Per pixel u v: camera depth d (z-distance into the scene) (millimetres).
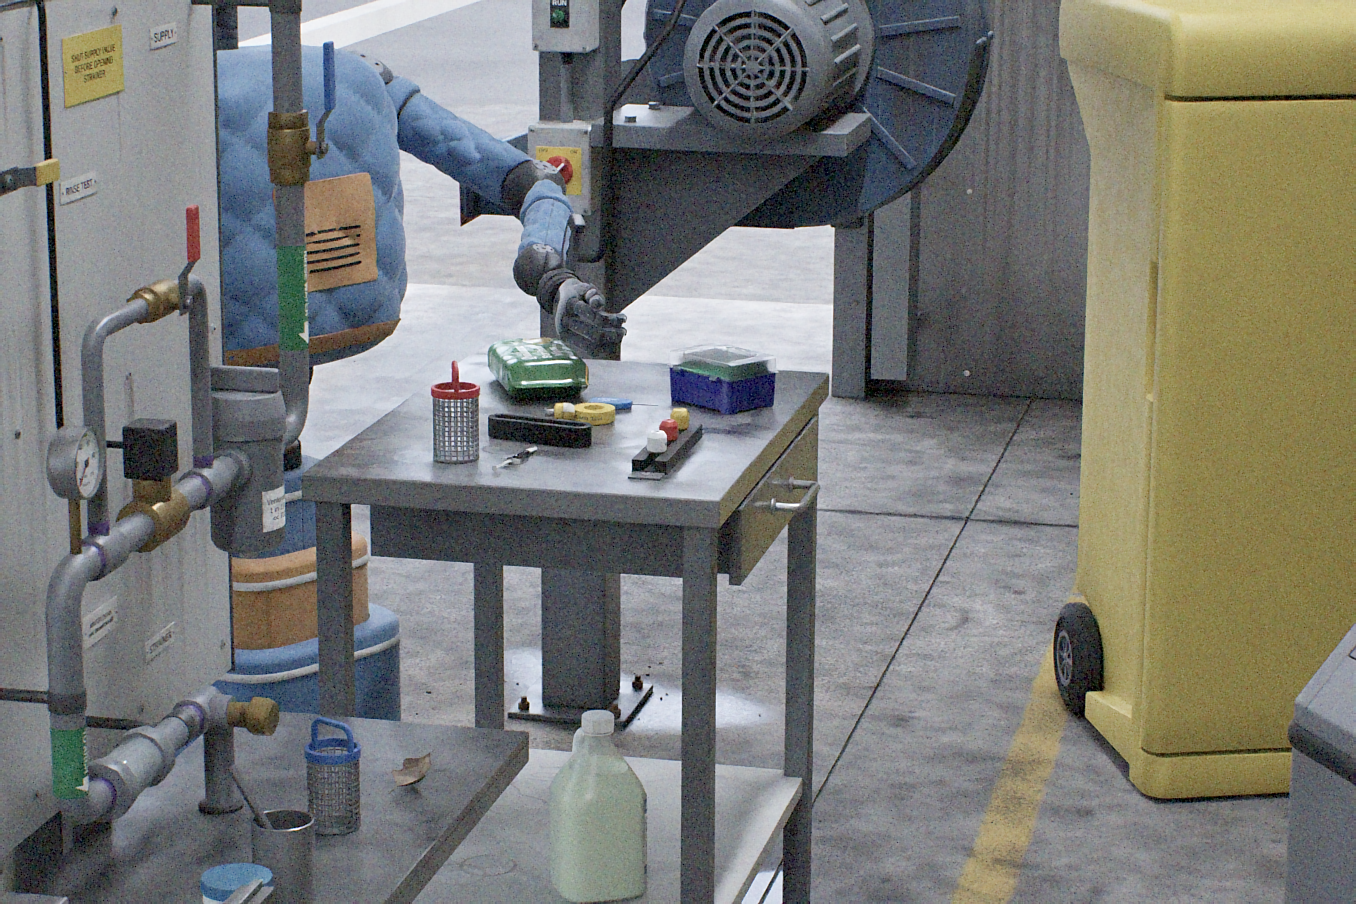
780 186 5364
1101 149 5381
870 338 8160
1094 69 5408
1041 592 6398
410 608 6256
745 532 3788
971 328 8120
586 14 5236
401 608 6256
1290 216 4997
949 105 5392
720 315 9164
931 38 5372
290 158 3471
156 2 3377
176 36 3434
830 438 7685
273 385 3384
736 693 5746
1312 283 5028
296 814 3158
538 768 4457
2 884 3266
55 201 3152
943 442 7653
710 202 5398
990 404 8060
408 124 4604
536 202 4486
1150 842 5022
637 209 5430
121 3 3285
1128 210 5237
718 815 4278
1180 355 5019
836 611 6257
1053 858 4951
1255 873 4895
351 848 3290
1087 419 5583
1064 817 5130
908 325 7758
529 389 4135
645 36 5487
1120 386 5377
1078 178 7965
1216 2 5084
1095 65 5347
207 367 3264
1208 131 4943
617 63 5410
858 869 4899
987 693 5756
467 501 3717
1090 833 5060
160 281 3144
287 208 3493
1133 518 5326
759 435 3961
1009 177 8004
